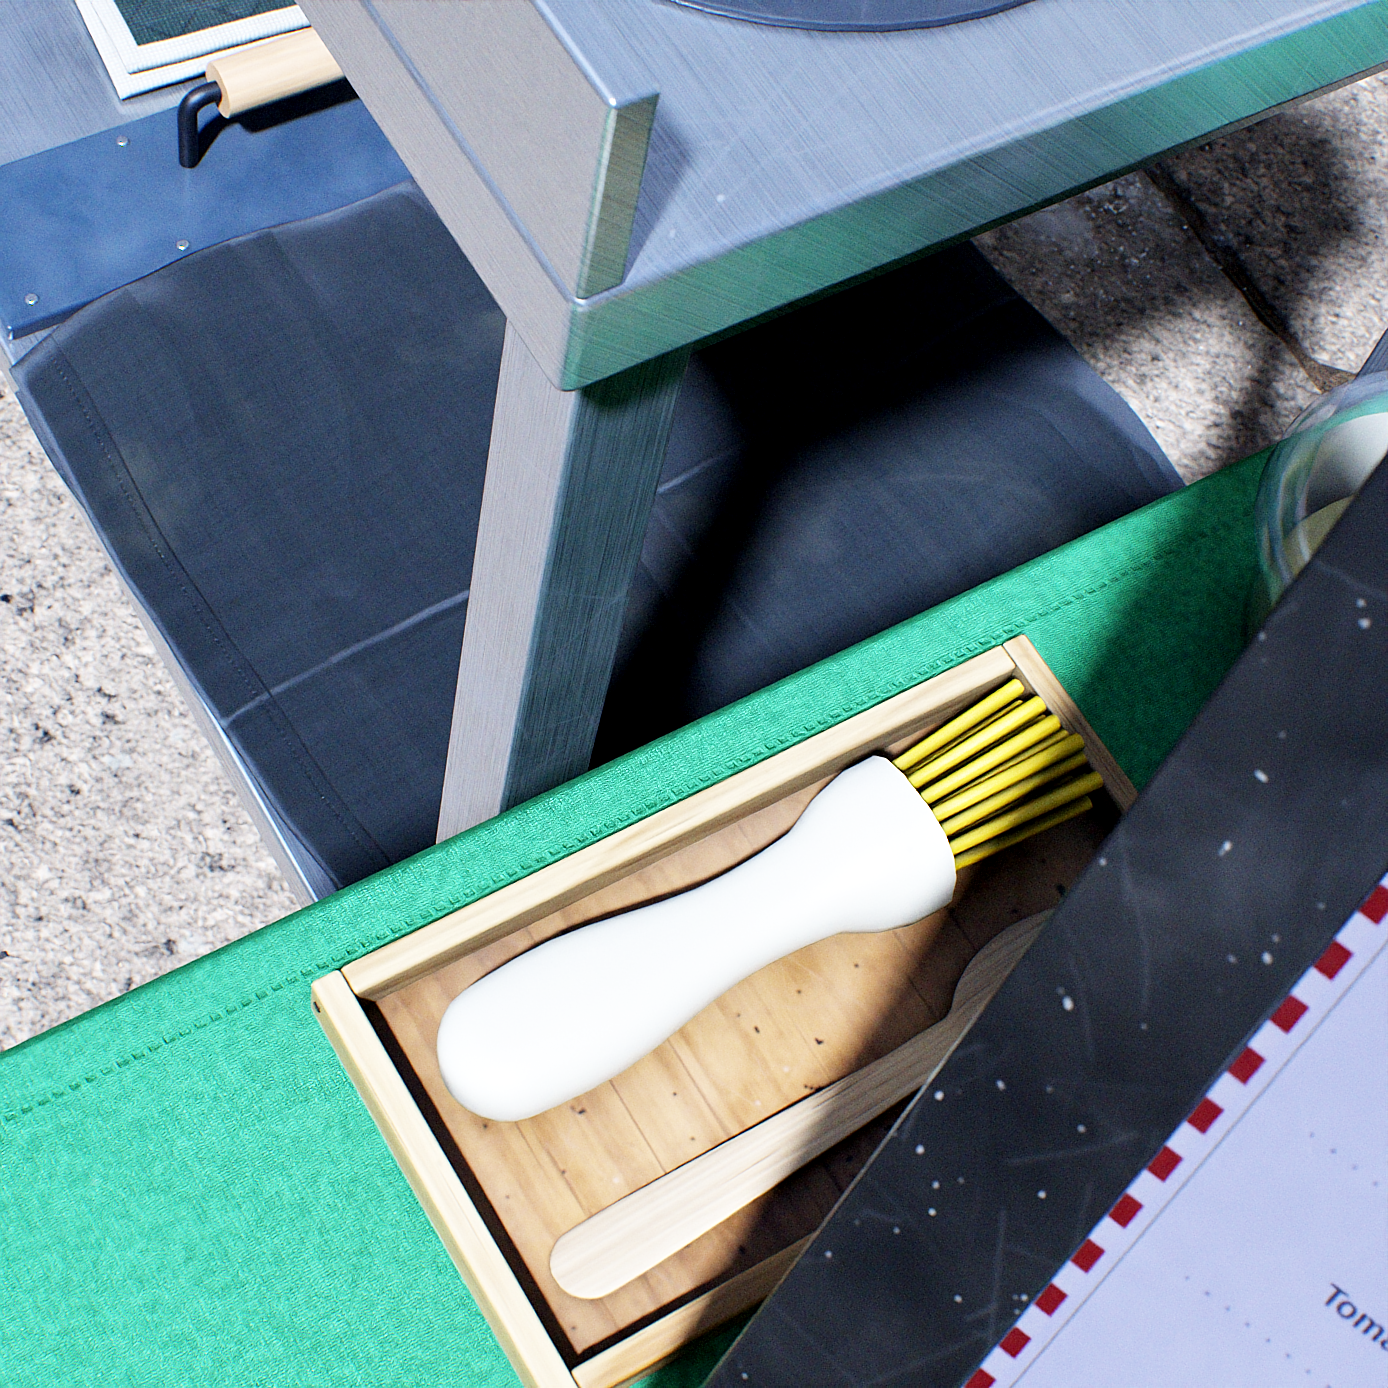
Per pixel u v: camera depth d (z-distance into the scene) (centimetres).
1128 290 163.2
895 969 55.6
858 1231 36.8
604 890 55.5
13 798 135.3
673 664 113.7
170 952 132.5
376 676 111.2
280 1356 50.3
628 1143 52.8
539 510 63.6
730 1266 51.9
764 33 54.3
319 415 116.7
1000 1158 35.2
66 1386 49.4
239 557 113.6
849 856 53.5
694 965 52.4
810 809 54.5
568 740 76.1
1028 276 162.5
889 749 58.2
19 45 127.8
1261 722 31.1
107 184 123.0
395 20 52.1
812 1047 54.5
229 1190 51.7
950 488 119.3
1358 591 30.0
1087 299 162.3
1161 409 158.9
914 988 55.5
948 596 117.6
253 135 125.7
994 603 61.2
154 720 138.7
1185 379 160.4
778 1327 38.1
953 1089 35.1
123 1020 53.1
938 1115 35.4
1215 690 31.3
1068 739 55.1
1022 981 34.0
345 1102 53.0
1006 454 119.6
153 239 121.8
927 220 55.2
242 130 125.8
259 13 128.5
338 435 116.6
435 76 51.5
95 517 112.7
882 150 53.2
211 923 133.6
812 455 120.1
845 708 59.2
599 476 62.4
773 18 54.2
